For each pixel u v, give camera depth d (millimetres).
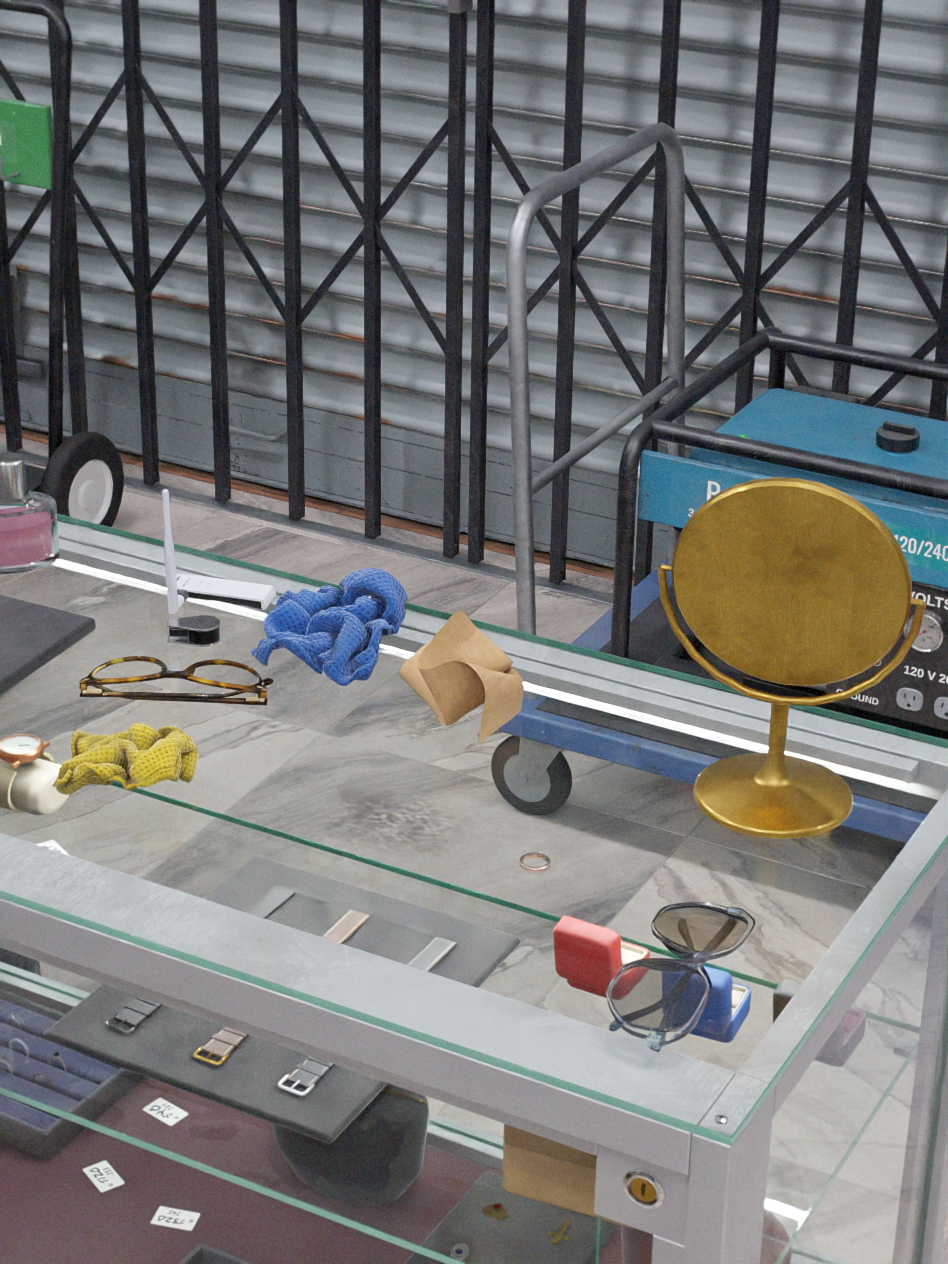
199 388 4567
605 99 3963
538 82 4006
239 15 4221
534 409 4247
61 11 4241
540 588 4202
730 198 3920
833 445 3249
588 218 4052
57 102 4041
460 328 4105
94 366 4668
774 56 3653
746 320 3823
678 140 3527
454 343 4098
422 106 4126
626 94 3939
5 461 1979
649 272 4034
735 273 3808
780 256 3769
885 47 3705
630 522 3225
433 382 4332
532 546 3333
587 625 4079
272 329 4456
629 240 4042
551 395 4231
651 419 3228
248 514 4448
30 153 4089
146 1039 1820
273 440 4532
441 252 4223
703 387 3347
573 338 4009
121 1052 1805
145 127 4409
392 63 4124
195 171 4221
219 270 4296
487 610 4123
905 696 3152
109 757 1690
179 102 4340
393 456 4416
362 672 1841
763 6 3610
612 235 4053
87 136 4312
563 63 3962
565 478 4122
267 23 4195
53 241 4113
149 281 4372
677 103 3903
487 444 4314
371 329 4167
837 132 3796
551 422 4231
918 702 3142
